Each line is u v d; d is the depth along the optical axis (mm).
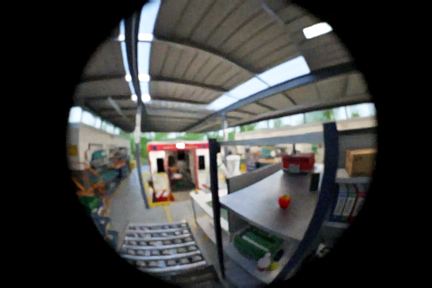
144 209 2048
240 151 7366
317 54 954
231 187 854
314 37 631
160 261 373
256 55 1430
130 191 2872
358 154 236
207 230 1471
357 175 222
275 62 1538
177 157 6888
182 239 798
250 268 326
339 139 472
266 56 1421
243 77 2249
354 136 350
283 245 482
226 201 582
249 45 1204
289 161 984
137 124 2251
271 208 441
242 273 412
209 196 1767
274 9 449
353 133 351
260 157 6109
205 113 4962
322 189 153
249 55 1451
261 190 691
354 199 187
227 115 5676
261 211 433
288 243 483
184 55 1373
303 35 689
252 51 1357
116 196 2137
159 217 1889
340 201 271
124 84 1664
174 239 762
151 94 2531
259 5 436
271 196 574
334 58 791
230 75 2131
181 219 1993
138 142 2251
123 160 4429
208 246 1201
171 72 1824
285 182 756
